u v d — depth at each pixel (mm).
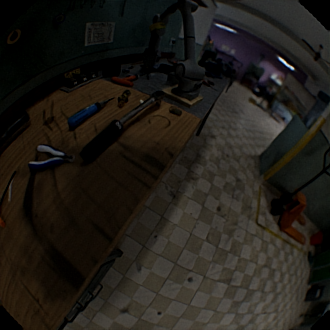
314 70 1628
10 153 201
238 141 2036
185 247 1000
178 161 1492
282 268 922
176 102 478
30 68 213
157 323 556
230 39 4020
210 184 1413
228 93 3593
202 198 1297
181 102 471
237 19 2357
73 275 135
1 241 84
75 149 269
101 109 369
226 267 934
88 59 487
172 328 534
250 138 2230
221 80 967
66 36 252
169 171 1392
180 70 391
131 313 582
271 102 3817
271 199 1501
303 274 810
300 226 1338
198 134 1804
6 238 98
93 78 491
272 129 3035
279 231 1231
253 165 1790
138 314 588
